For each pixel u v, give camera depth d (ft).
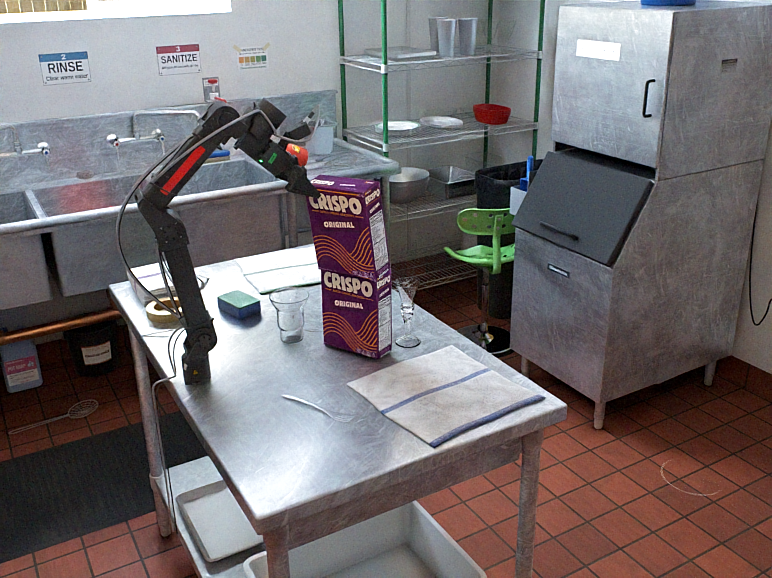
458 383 5.602
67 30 10.869
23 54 10.690
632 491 9.056
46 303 11.914
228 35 12.015
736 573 7.830
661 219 9.360
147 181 11.270
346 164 11.899
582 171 9.913
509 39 14.250
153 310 6.710
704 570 7.876
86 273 10.110
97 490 9.216
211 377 5.767
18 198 10.830
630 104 9.158
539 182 10.436
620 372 9.904
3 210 10.782
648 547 8.195
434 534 6.785
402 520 7.136
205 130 5.088
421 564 6.918
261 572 6.493
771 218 10.340
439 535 6.716
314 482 4.585
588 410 10.686
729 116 9.389
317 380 5.700
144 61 11.515
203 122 5.081
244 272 7.664
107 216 9.682
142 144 11.798
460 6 13.926
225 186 12.304
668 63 8.592
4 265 9.572
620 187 9.361
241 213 10.937
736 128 9.527
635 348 9.903
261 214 11.097
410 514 7.111
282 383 5.668
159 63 11.617
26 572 8.008
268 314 6.781
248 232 11.084
